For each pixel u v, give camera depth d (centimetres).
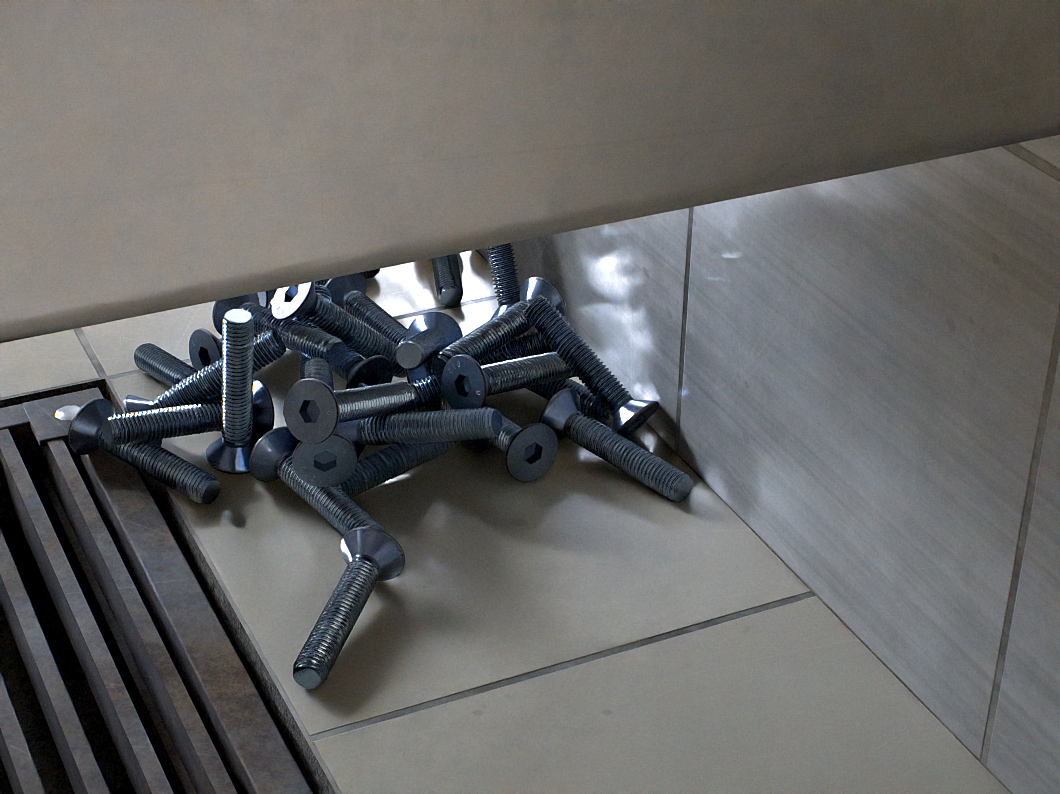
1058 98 28.0
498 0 23.2
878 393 62.5
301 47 22.4
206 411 75.5
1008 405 56.3
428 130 23.7
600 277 80.0
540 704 63.9
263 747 62.0
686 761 61.6
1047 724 57.9
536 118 24.3
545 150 24.6
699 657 66.1
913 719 63.5
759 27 25.0
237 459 75.4
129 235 22.6
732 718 63.4
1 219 21.8
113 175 22.2
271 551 71.1
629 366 79.3
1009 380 56.0
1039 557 56.5
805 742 62.4
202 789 62.4
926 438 60.6
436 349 77.9
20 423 78.6
